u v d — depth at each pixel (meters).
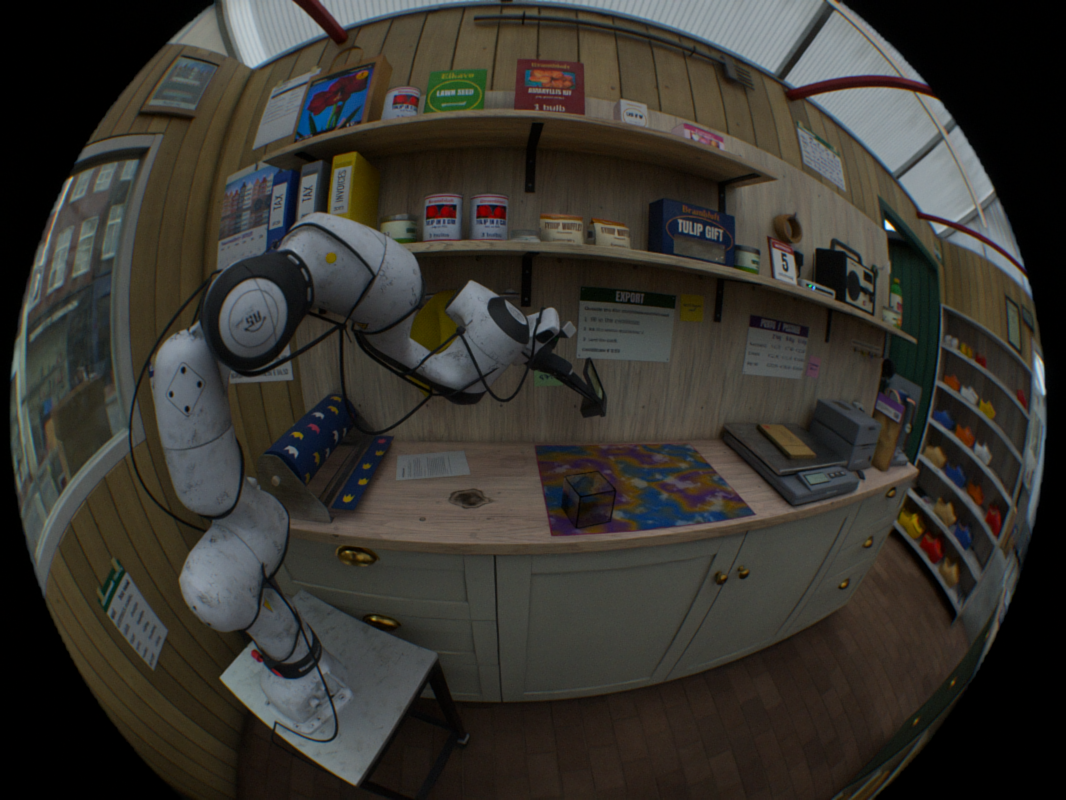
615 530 0.690
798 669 0.933
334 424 0.815
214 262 0.776
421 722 0.904
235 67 0.312
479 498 0.784
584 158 0.776
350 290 0.348
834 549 0.841
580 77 0.536
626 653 0.888
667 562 0.745
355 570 0.700
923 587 0.885
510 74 0.673
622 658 0.898
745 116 0.710
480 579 0.710
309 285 0.291
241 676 0.386
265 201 0.715
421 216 0.810
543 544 0.658
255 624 0.313
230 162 0.639
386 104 0.541
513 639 0.801
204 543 0.290
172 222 0.517
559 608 0.773
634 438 1.075
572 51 0.637
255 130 0.611
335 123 0.549
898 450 0.887
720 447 1.039
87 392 0.344
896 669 0.504
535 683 0.923
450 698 0.674
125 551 0.368
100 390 0.432
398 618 0.755
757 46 0.480
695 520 0.709
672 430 1.075
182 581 0.231
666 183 0.806
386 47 0.570
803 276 0.909
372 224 0.766
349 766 0.297
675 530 0.683
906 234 0.825
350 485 0.738
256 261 0.228
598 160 0.779
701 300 0.932
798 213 0.825
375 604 0.734
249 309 0.224
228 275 0.208
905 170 0.537
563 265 0.884
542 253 0.731
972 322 0.562
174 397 0.221
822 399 1.008
